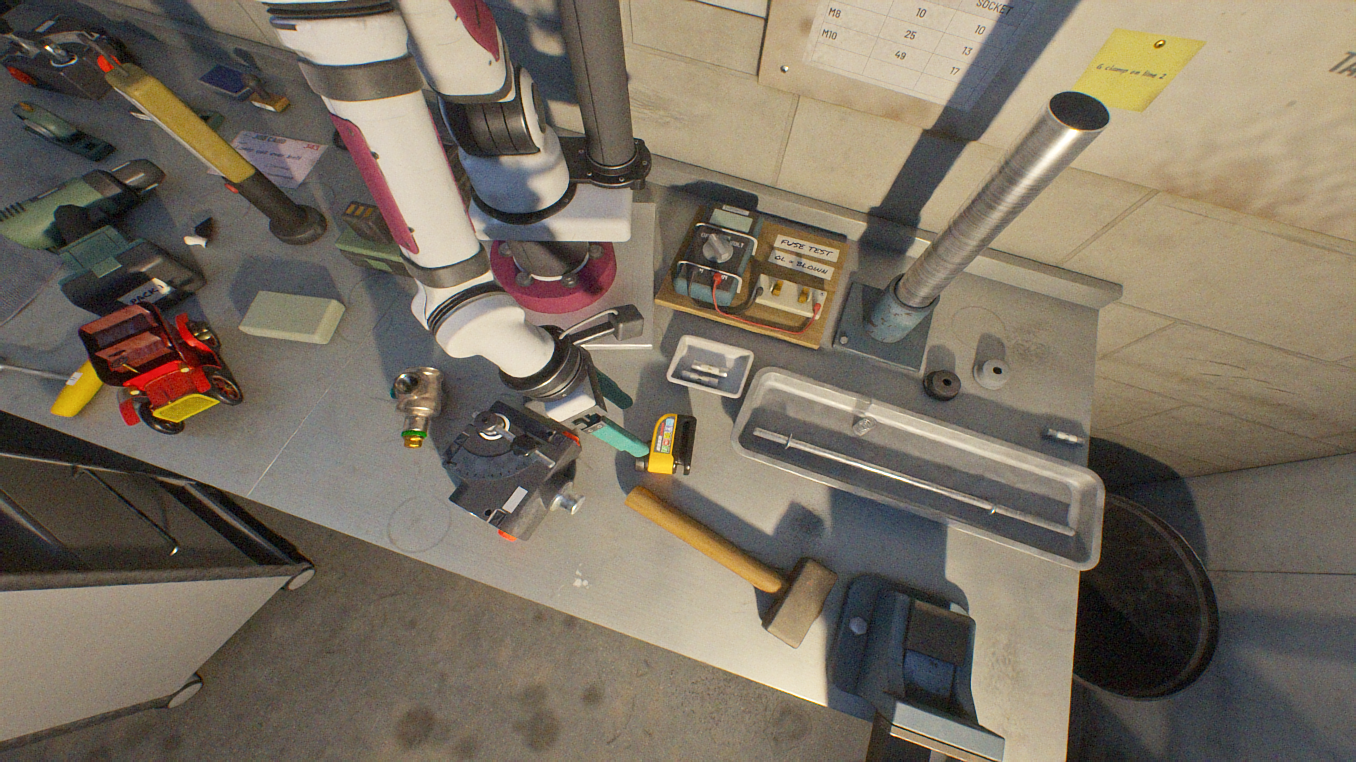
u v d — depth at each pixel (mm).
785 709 1320
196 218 778
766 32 567
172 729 1239
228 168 633
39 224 705
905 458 681
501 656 1335
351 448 652
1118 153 566
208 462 636
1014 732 564
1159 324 815
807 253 792
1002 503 663
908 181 713
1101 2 449
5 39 850
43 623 824
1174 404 1005
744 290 759
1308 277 653
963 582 624
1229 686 1016
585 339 421
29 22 928
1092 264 746
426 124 262
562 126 830
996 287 803
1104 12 454
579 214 572
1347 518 934
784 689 570
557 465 604
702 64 647
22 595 770
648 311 735
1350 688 845
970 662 519
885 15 512
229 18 844
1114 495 1024
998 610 614
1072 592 626
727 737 1290
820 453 660
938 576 626
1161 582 1055
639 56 665
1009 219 484
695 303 746
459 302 334
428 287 320
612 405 692
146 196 790
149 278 670
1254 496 1105
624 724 1289
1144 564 1089
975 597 618
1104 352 925
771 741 1291
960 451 688
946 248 545
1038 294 802
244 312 720
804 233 808
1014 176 438
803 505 652
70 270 732
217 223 777
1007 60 515
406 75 241
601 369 713
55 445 1490
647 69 679
